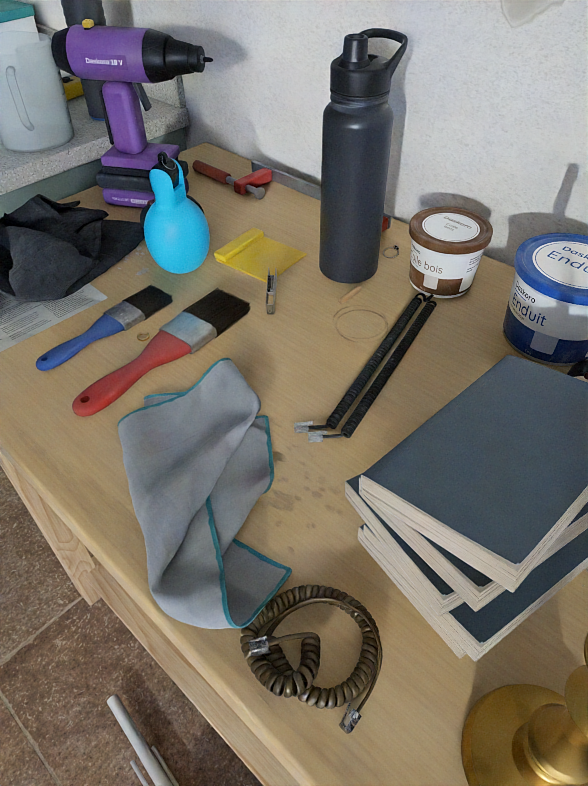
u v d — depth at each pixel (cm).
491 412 40.4
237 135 96.1
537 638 39.3
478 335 62.2
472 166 69.9
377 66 53.7
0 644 124.0
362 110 55.5
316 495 47.8
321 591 40.6
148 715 113.8
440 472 36.3
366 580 42.4
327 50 75.4
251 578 42.4
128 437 51.1
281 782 95.6
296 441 51.9
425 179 75.4
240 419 52.6
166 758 108.6
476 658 35.4
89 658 121.7
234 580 42.4
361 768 34.1
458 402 41.7
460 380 57.3
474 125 67.0
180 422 53.1
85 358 60.3
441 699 36.7
